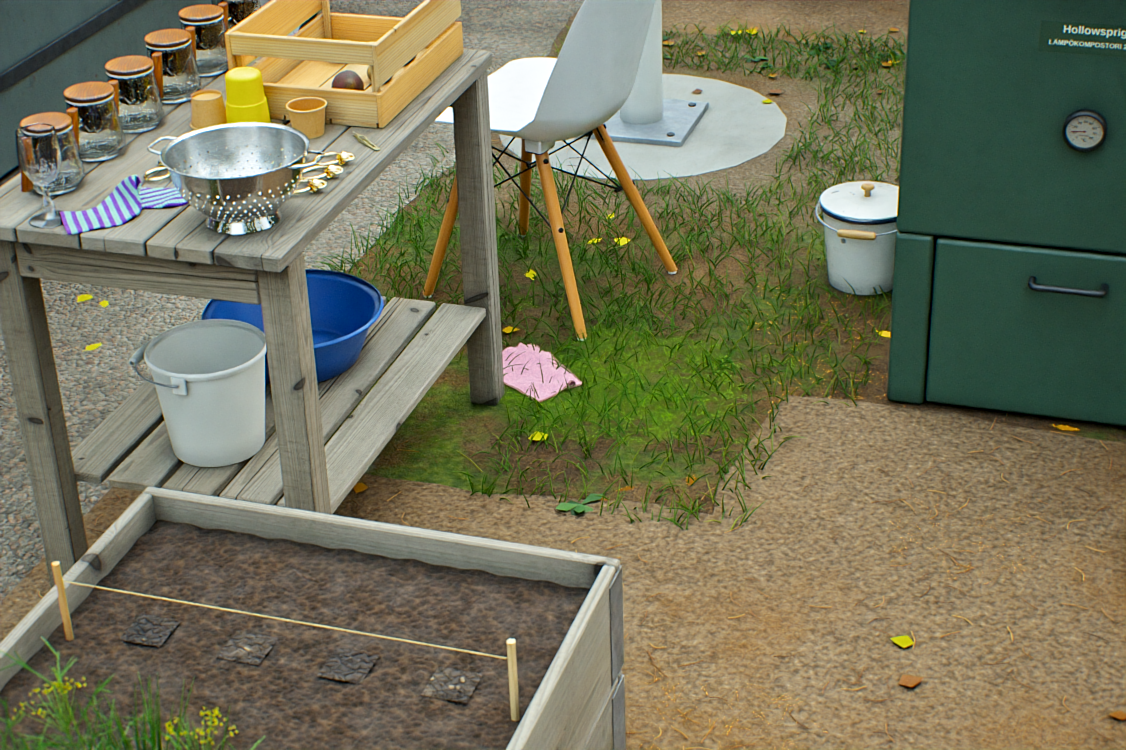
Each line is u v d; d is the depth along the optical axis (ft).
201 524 10.233
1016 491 12.433
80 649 9.317
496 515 12.413
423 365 12.595
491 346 13.445
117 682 9.085
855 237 14.579
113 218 10.450
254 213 10.129
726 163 17.393
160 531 10.204
